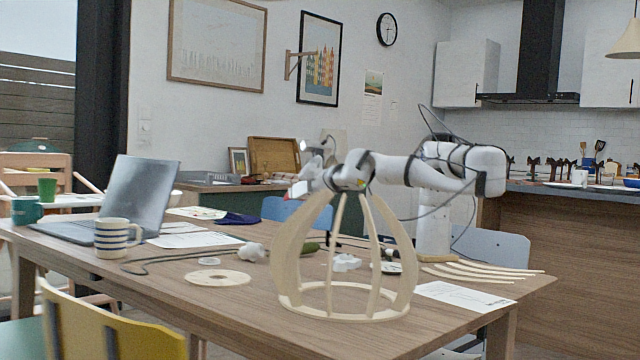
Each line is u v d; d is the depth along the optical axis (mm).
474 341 1776
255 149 3835
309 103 4315
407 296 1058
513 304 1225
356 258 1480
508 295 1263
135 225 1436
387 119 5203
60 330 890
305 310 1044
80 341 852
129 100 3169
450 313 1099
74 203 2219
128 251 1488
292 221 1121
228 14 3637
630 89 4540
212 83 3581
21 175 2553
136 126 3218
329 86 4492
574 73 5155
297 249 1050
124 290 1367
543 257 3033
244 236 1812
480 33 5751
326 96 4475
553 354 2961
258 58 3875
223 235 1806
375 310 1090
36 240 1559
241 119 3826
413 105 5534
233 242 1697
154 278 1230
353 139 4828
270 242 1735
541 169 5357
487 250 1859
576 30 5135
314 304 1106
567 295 2954
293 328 958
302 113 4295
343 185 1366
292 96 4192
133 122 3201
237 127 3805
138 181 1831
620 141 4901
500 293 1277
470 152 1173
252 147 3847
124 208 1833
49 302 887
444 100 5648
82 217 2002
